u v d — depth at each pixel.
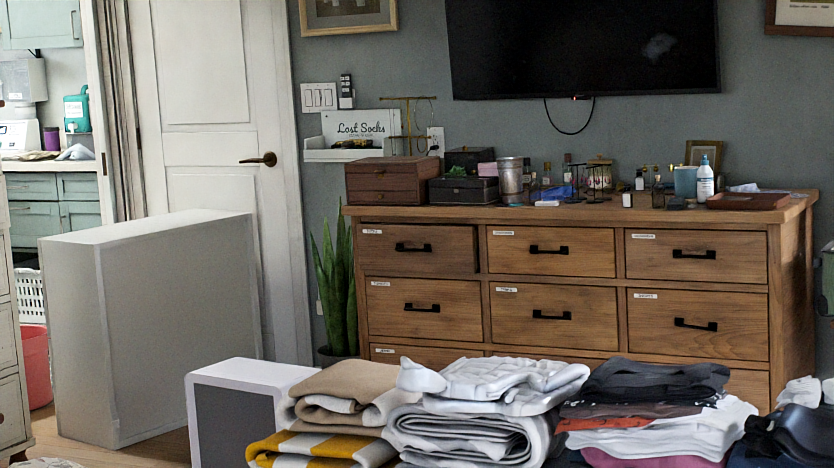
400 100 5.027
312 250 5.057
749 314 4.035
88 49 5.640
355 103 5.119
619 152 4.658
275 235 5.406
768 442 2.145
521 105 4.800
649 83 4.391
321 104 5.188
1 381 4.501
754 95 4.404
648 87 4.396
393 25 4.958
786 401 2.270
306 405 2.631
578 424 2.299
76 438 5.004
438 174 4.632
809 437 2.134
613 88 4.453
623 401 2.261
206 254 5.155
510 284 4.395
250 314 5.350
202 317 5.160
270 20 5.238
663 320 4.167
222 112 5.425
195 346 5.142
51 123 7.025
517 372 2.500
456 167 4.617
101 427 4.885
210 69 5.416
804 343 4.282
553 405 2.358
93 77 5.621
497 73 4.635
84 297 4.819
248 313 5.342
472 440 2.373
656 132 4.583
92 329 4.820
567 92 4.532
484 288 4.447
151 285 4.961
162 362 5.023
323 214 5.278
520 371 2.502
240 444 4.287
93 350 4.837
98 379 4.847
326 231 5.089
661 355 4.194
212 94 5.433
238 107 5.384
